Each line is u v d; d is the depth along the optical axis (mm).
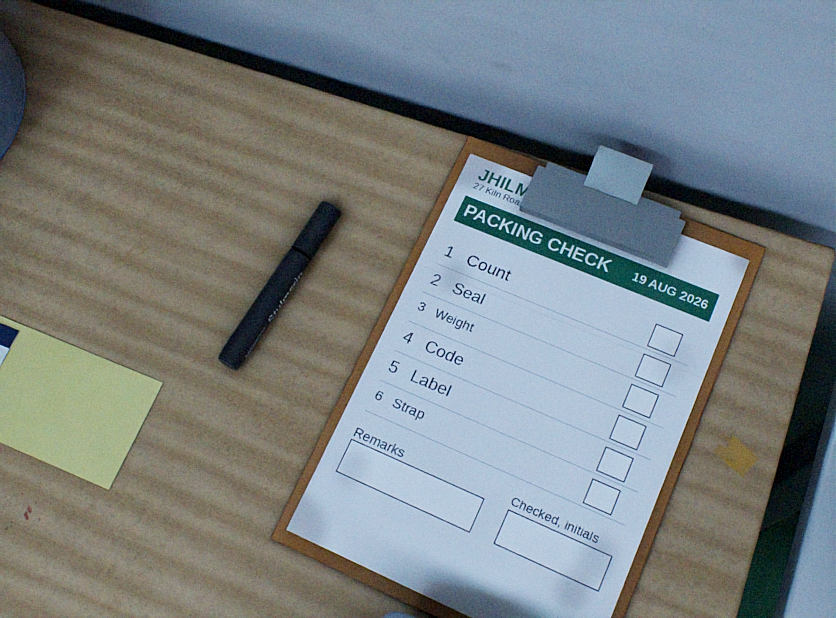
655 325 725
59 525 709
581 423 706
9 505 716
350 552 687
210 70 820
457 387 719
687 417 703
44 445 727
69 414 733
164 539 702
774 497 1119
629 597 668
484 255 750
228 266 764
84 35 837
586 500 689
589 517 685
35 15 847
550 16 669
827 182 726
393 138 790
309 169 786
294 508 700
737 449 698
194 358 742
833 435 797
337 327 743
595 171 749
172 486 713
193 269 765
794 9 581
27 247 779
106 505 712
